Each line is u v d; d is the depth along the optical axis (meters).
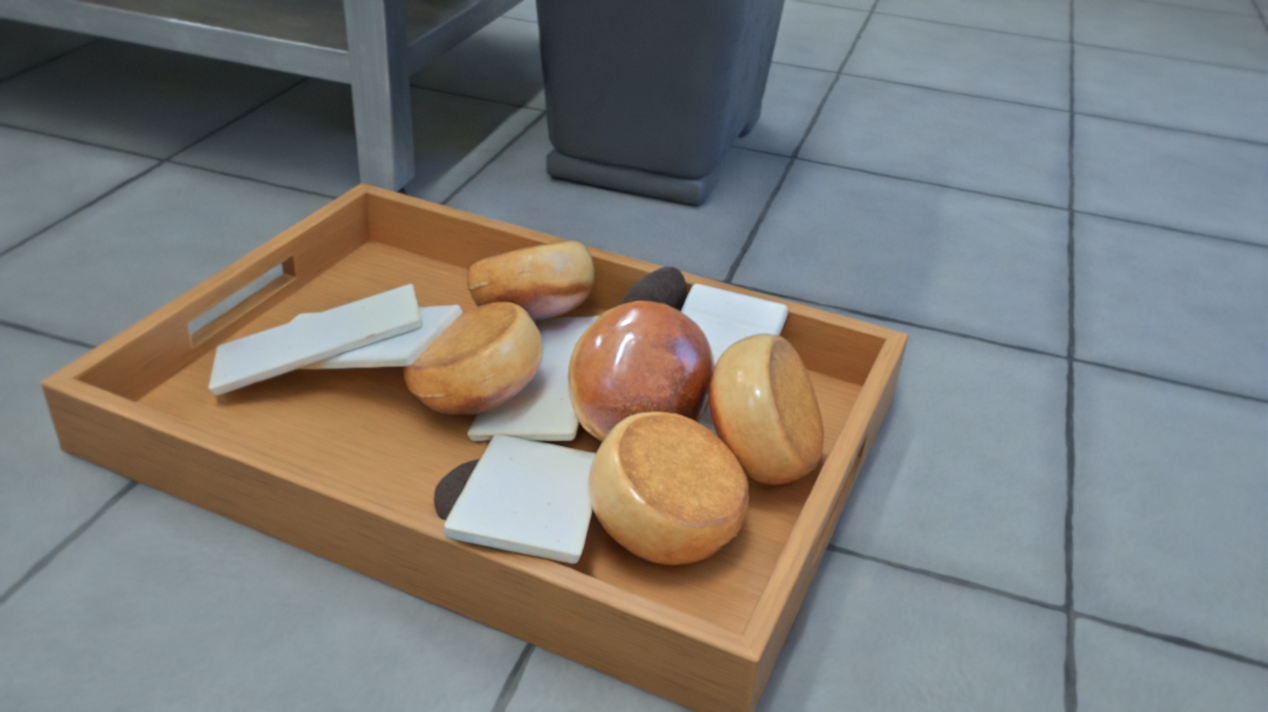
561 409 0.772
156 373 0.792
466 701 0.598
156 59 1.357
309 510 0.659
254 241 0.999
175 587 0.653
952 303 0.981
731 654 0.565
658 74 1.026
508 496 0.660
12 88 1.256
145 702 0.586
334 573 0.670
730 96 1.053
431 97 1.308
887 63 1.505
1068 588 0.696
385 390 0.810
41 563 0.663
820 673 0.628
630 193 1.125
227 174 1.108
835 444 0.710
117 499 0.712
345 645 0.625
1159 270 1.055
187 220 1.024
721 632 0.574
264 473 0.660
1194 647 0.661
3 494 0.710
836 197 1.147
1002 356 0.914
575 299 0.843
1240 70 1.568
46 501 0.707
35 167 1.096
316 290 0.919
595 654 0.612
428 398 0.752
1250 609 0.690
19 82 1.272
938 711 0.611
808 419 0.742
